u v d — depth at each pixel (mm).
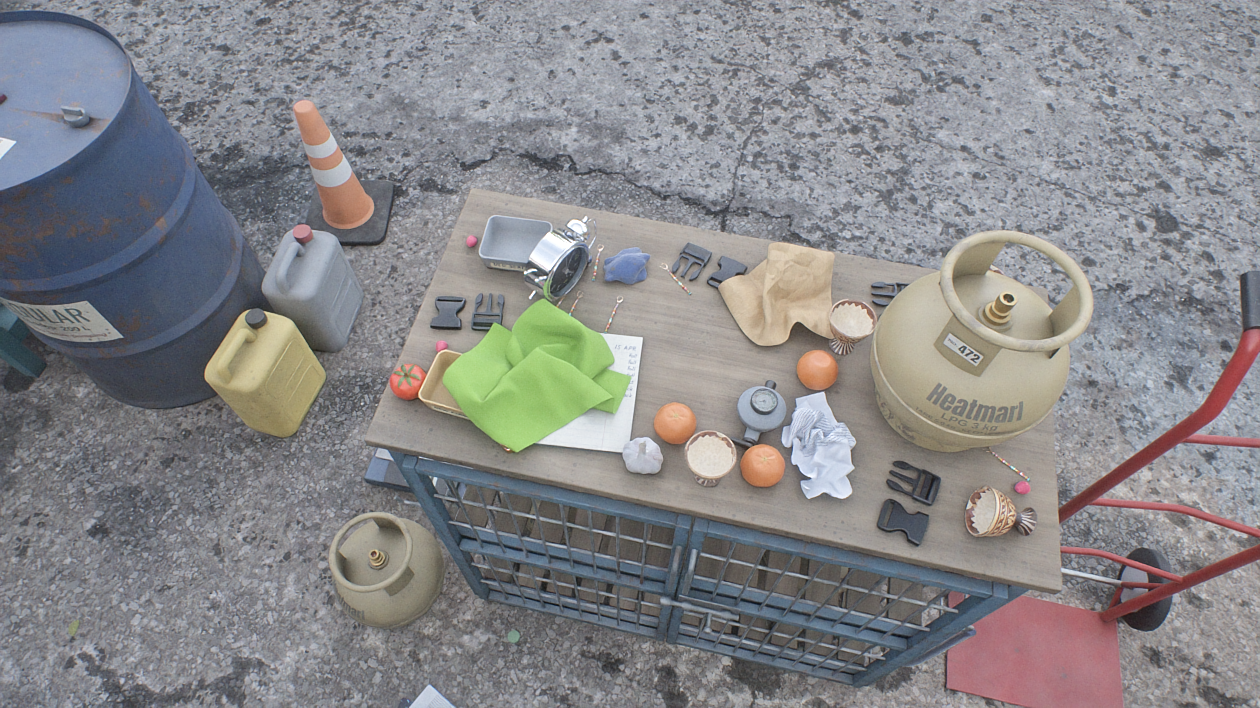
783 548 1211
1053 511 1183
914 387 1097
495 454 1225
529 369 1239
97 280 1845
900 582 1583
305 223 2648
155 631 2018
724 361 1309
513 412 1231
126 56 1814
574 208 1471
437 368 1272
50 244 1729
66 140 1679
